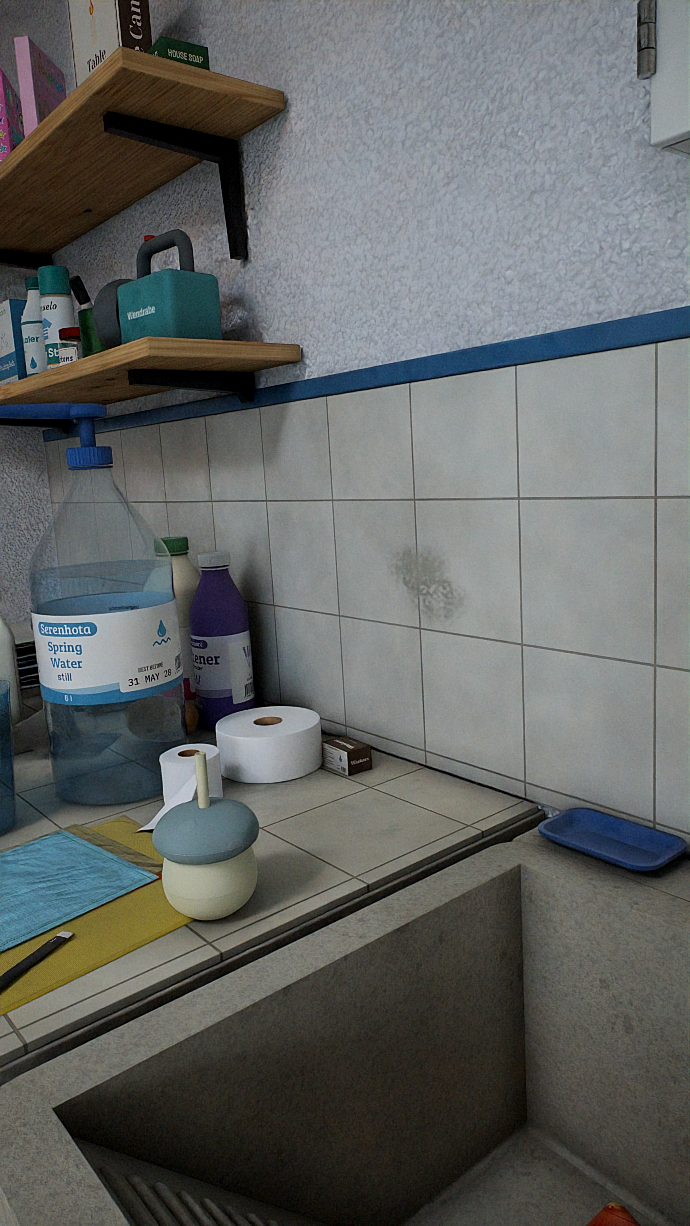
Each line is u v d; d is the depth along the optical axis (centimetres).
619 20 72.3
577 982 74.8
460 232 89.2
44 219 144.7
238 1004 59.8
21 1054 56.8
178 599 126.2
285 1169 63.1
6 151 139.1
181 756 95.0
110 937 69.3
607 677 81.7
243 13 111.5
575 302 79.8
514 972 78.8
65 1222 43.0
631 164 73.4
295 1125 63.3
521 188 82.4
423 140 91.2
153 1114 55.5
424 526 97.9
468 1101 76.1
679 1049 67.6
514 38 80.6
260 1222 56.3
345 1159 66.9
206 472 133.8
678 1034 67.5
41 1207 44.0
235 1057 59.3
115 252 149.0
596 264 77.5
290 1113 62.9
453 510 94.0
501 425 87.1
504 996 78.2
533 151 80.8
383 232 97.8
